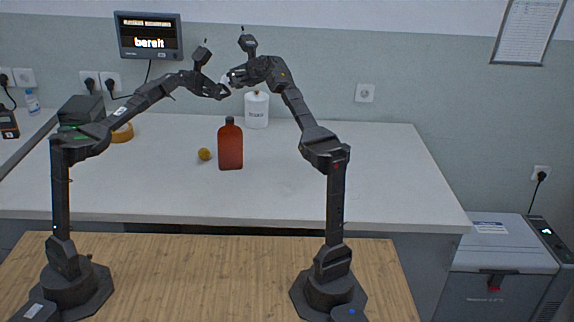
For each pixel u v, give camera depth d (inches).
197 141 68.36
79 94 75.45
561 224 92.57
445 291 76.12
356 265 49.55
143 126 71.78
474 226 80.98
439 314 79.55
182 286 45.62
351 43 70.78
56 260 40.88
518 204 89.49
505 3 67.45
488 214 84.40
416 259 58.33
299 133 72.45
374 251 51.70
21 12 67.79
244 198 56.09
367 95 75.33
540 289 75.96
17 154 63.41
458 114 78.01
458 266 72.69
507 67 73.19
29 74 72.53
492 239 78.04
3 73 72.42
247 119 72.52
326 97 76.03
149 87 43.80
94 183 57.26
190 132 70.81
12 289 44.16
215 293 45.04
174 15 64.40
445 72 73.62
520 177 85.74
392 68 73.17
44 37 69.96
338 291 42.04
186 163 62.64
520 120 78.75
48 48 70.95
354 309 41.61
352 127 75.39
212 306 43.60
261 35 69.98
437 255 57.94
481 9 67.93
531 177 84.85
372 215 54.38
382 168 64.18
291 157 65.59
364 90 75.20
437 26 69.35
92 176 58.62
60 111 75.89
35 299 40.73
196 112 77.49
